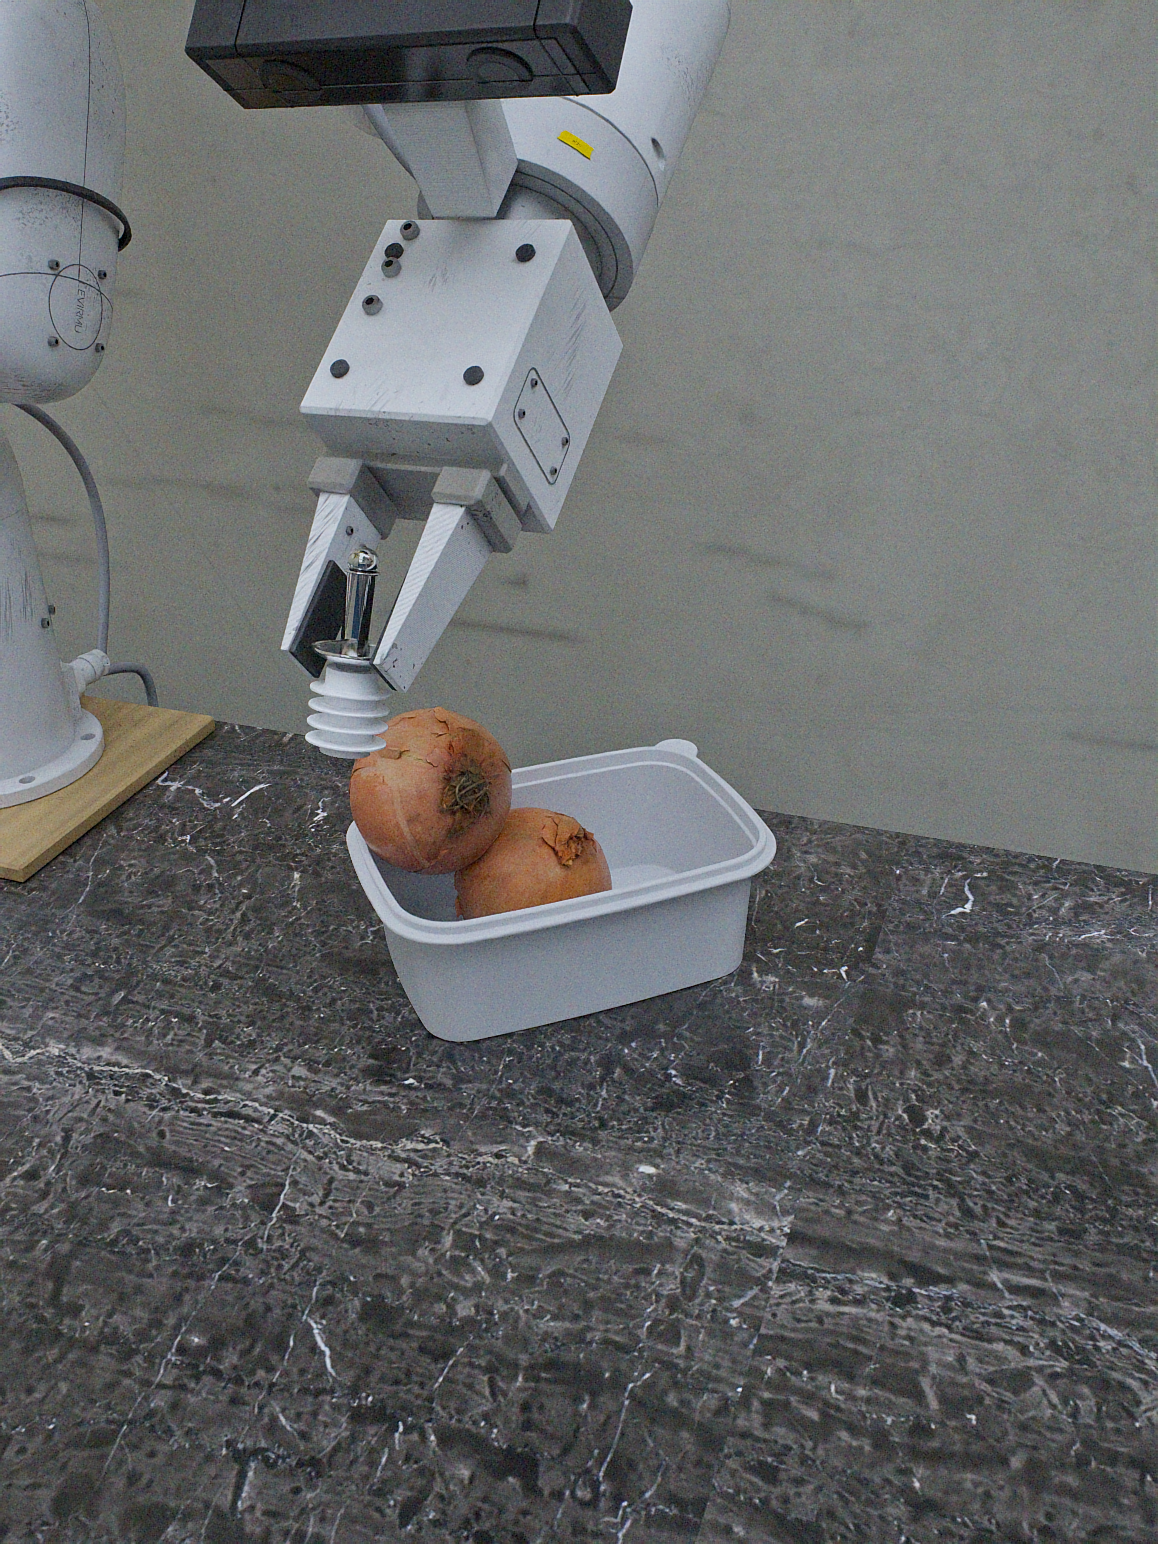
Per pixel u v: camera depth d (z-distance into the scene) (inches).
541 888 25.29
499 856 25.56
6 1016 25.72
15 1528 17.15
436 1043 24.81
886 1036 24.73
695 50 18.86
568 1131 22.85
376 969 26.71
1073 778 34.56
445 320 16.74
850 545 33.89
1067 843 35.41
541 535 36.74
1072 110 28.15
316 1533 17.01
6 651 30.72
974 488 32.22
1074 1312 19.57
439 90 15.50
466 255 17.13
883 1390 18.56
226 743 34.84
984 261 29.98
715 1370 18.88
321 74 15.69
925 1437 17.95
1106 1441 17.86
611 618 37.12
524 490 16.93
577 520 36.18
